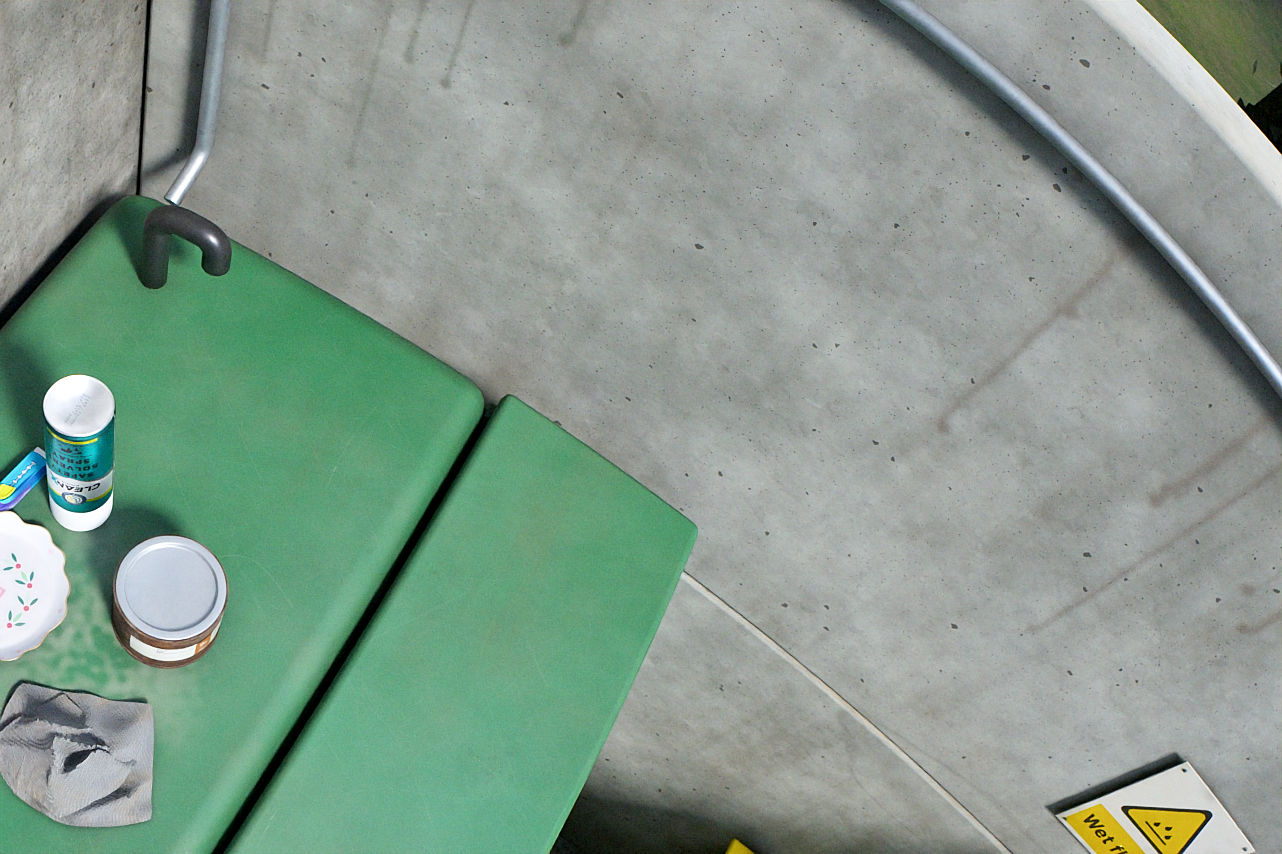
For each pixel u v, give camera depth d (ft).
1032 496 2.795
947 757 4.119
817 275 2.844
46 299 4.107
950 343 2.638
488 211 3.598
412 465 3.937
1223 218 1.527
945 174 2.200
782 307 3.053
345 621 3.824
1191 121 1.424
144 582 3.584
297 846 3.611
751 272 3.032
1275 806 2.593
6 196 3.778
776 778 5.255
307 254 4.409
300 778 3.663
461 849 3.607
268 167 4.085
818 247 2.755
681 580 4.588
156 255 3.917
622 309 3.572
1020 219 2.106
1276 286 1.501
